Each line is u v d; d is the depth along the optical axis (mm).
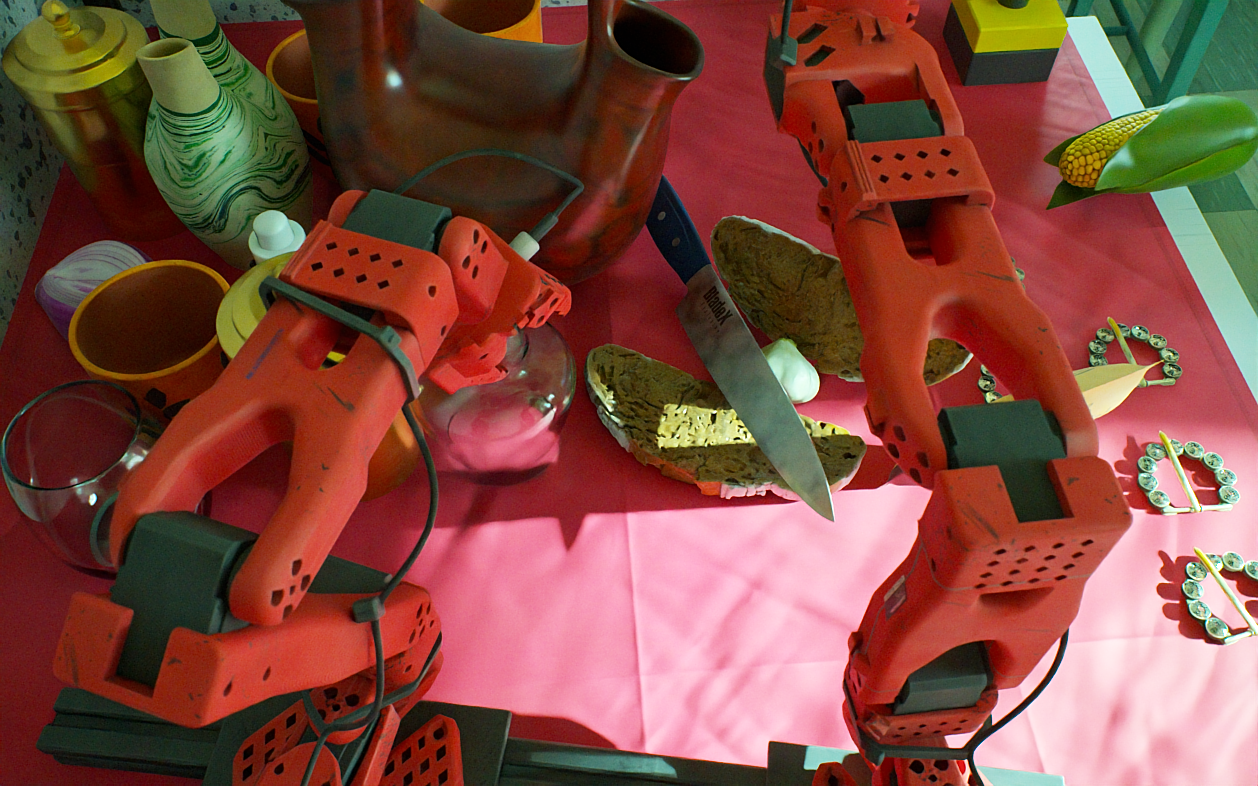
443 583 594
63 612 586
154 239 744
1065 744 541
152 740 515
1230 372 675
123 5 870
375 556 604
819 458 622
